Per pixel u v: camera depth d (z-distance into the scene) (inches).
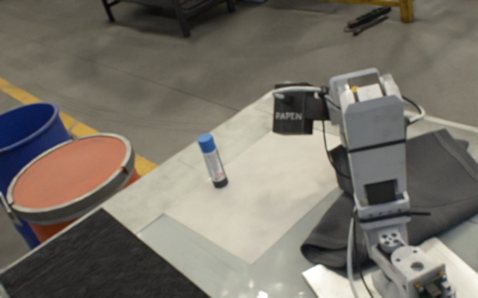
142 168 108.78
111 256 30.93
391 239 22.06
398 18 137.58
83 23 218.73
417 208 26.05
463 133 32.05
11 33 237.83
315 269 25.68
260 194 32.32
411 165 30.30
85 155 66.84
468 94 99.62
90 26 211.89
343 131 26.52
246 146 37.41
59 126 81.61
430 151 30.55
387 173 20.70
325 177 32.01
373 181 21.03
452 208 26.04
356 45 130.71
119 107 137.73
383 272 23.34
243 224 30.41
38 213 57.92
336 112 25.46
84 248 32.27
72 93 155.21
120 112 134.95
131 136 122.18
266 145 36.76
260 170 34.44
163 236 31.48
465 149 30.23
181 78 142.80
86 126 133.25
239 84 129.97
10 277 31.83
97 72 164.55
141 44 175.89
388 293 22.35
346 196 29.29
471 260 24.11
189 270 28.47
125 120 130.20
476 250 24.50
